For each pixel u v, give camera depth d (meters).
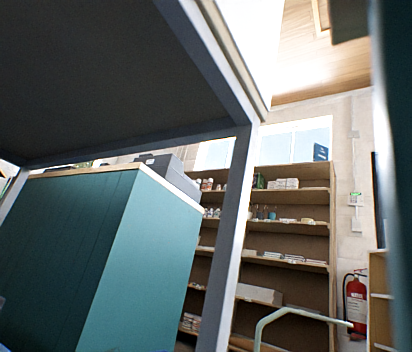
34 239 1.331
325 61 2.597
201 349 0.408
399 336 0.096
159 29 0.448
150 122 0.724
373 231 2.174
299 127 3.157
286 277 2.348
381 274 1.814
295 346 2.083
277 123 3.234
